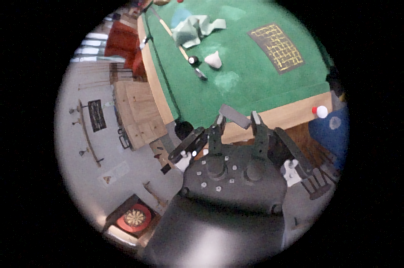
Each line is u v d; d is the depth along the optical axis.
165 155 1.316
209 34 0.210
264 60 0.180
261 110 0.231
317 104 0.100
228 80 0.276
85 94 0.420
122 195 0.678
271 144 0.069
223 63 0.254
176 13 0.169
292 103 0.165
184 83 0.358
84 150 0.392
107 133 0.811
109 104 0.826
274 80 0.195
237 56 0.219
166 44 0.300
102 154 0.658
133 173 1.032
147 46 0.310
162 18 0.203
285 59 0.133
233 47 0.207
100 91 0.690
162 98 0.401
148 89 1.357
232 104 0.306
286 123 0.197
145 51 0.332
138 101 1.133
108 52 0.439
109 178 0.627
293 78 0.148
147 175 1.251
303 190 0.443
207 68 0.288
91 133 0.548
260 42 0.148
